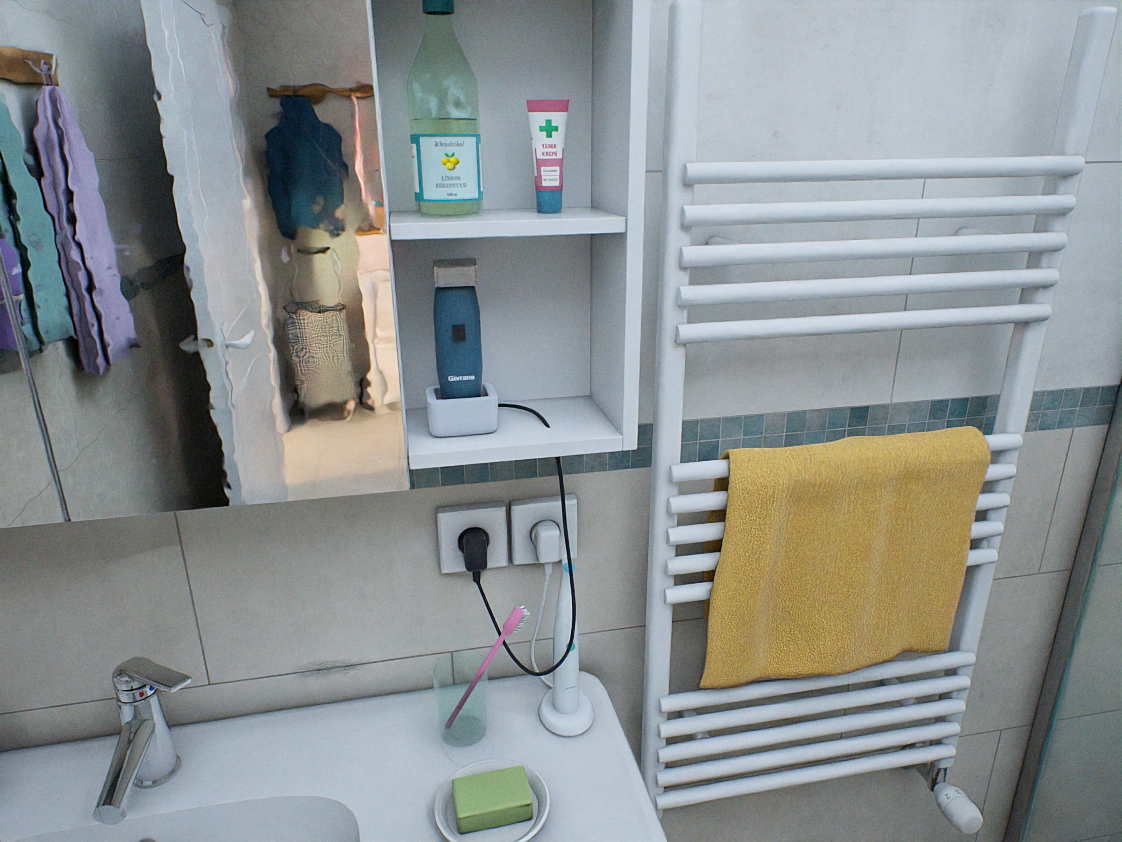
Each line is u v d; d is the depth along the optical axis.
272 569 0.920
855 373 0.995
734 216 0.800
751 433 0.993
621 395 0.782
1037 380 1.058
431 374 0.871
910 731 1.129
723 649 0.975
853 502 0.940
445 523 0.927
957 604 1.027
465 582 0.981
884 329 0.885
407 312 0.841
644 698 1.032
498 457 0.768
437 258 0.828
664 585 0.955
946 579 1.014
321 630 0.962
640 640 1.070
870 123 0.885
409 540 0.944
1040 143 0.938
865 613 0.993
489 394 0.796
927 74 0.880
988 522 1.026
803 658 1.005
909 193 0.925
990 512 1.027
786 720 1.180
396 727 0.956
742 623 0.960
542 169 0.750
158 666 0.823
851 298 0.957
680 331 0.832
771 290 0.837
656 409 0.883
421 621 0.987
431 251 0.825
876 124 0.887
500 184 0.816
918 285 0.872
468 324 0.765
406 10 0.743
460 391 0.787
